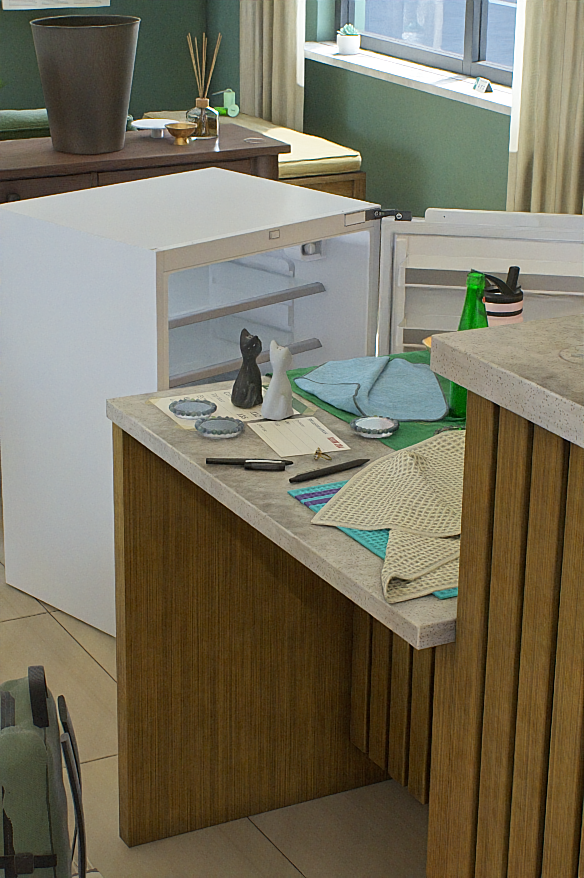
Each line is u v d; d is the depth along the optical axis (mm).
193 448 2673
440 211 3826
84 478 3784
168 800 3109
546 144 5540
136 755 3052
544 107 5502
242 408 2838
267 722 3157
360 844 3123
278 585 3084
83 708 3557
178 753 3090
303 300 4027
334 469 2583
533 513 1971
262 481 2554
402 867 3059
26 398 3868
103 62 4383
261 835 3143
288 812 3215
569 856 2006
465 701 2149
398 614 2166
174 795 3112
